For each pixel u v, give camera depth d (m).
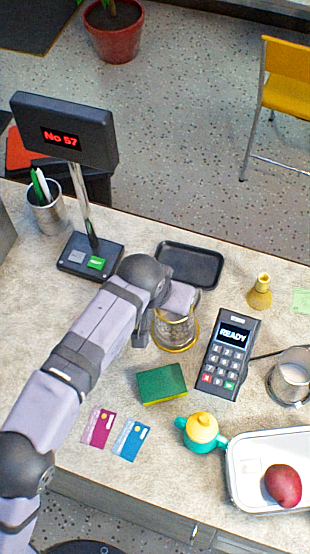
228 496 1.194
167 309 0.953
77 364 0.730
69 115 1.038
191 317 1.277
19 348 1.376
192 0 3.319
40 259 1.487
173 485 1.211
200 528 1.323
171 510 1.187
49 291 1.442
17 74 3.184
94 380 0.755
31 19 3.408
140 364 1.341
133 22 2.980
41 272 1.469
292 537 1.146
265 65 2.137
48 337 1.385
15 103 1.062
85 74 3.148
